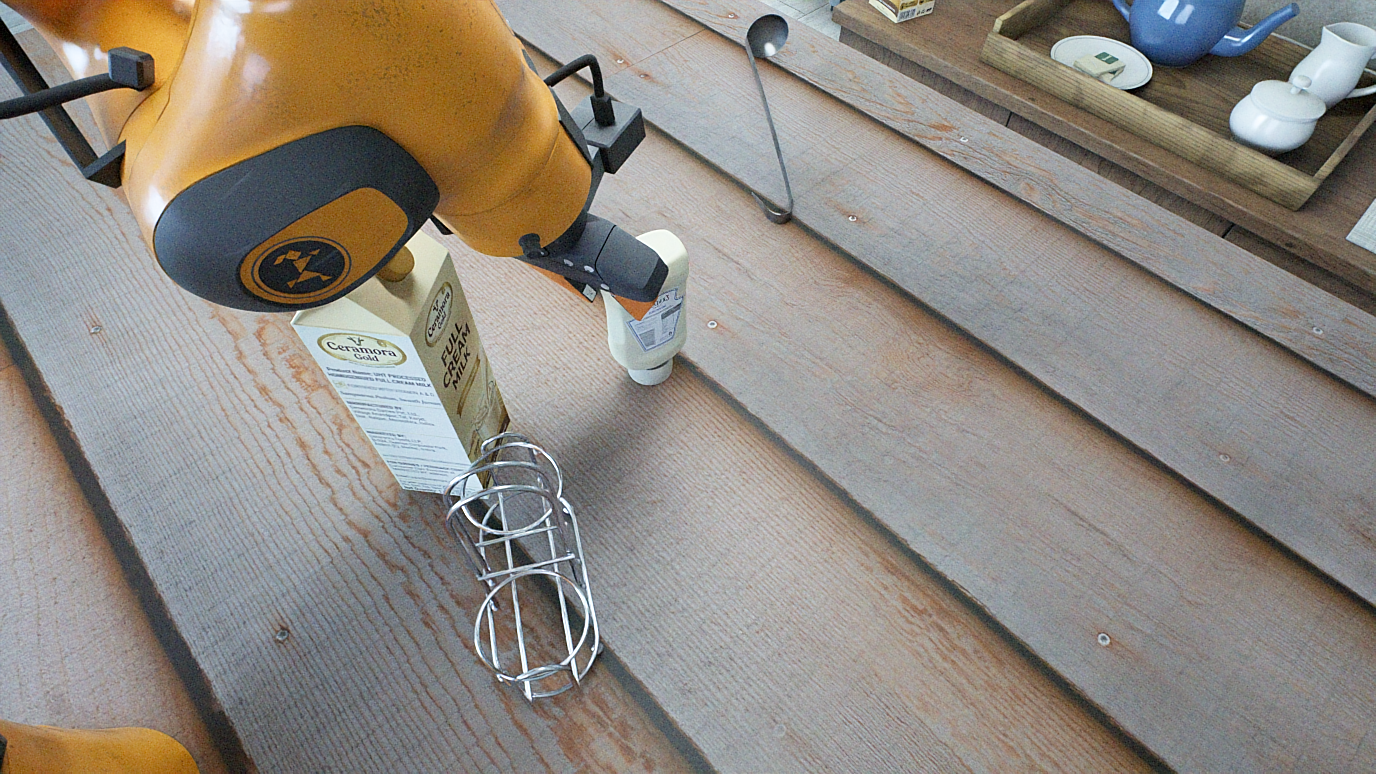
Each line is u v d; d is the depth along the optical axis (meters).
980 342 0.694
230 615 0.531
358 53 0.260
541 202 0.367
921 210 0.804
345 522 0.575
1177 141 0.944
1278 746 0.491
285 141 0.272
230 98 0.260
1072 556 0.569
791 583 0.552
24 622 0.526
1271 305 0.729
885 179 0.835
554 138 0.355
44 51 0.961
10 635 0.520
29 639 0.519
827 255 0.760
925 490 0.600
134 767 0.429
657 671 0.513
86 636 0.521
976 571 0.560
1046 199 0.819
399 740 0.484
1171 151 0.956
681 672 0.513
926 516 0.587
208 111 0.263
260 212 0.274
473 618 0.533
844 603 0.544
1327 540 0.580
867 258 0.759
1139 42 1.058
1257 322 0.715
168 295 0.713
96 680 0.503
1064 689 0.510
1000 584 0.554
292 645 0.519
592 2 1.059
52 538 0.564
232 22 0.248
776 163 0.848
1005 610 0.543
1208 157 0.928
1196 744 0.491
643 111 0.904
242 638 0.522
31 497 0.584
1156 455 0.624
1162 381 0.671
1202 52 1.027
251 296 0.301
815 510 0.588
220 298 0.303
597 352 0.680
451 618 0.532
